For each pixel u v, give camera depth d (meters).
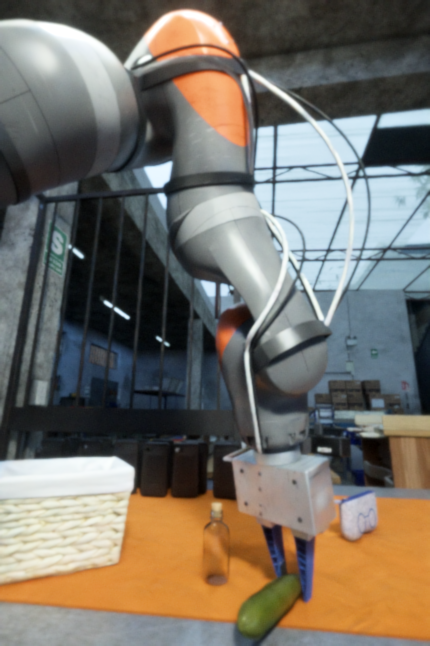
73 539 0.505
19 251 1.778
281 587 0.404
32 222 1.814
